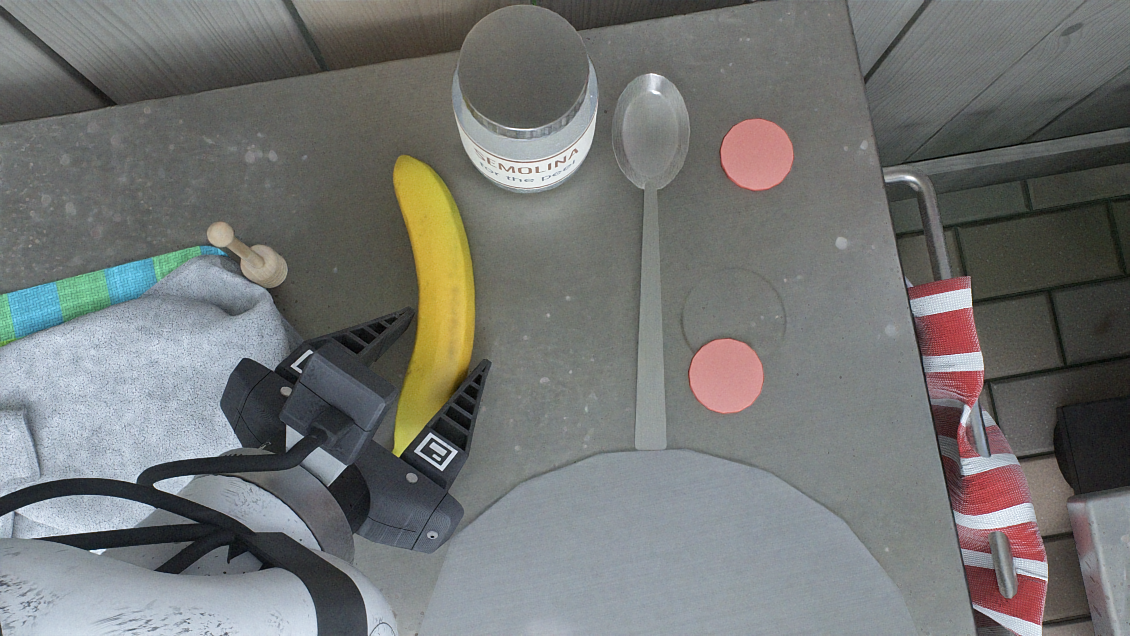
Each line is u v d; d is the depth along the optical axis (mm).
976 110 1228
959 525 736
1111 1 947
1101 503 678
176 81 781
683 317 670
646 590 648
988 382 1529
